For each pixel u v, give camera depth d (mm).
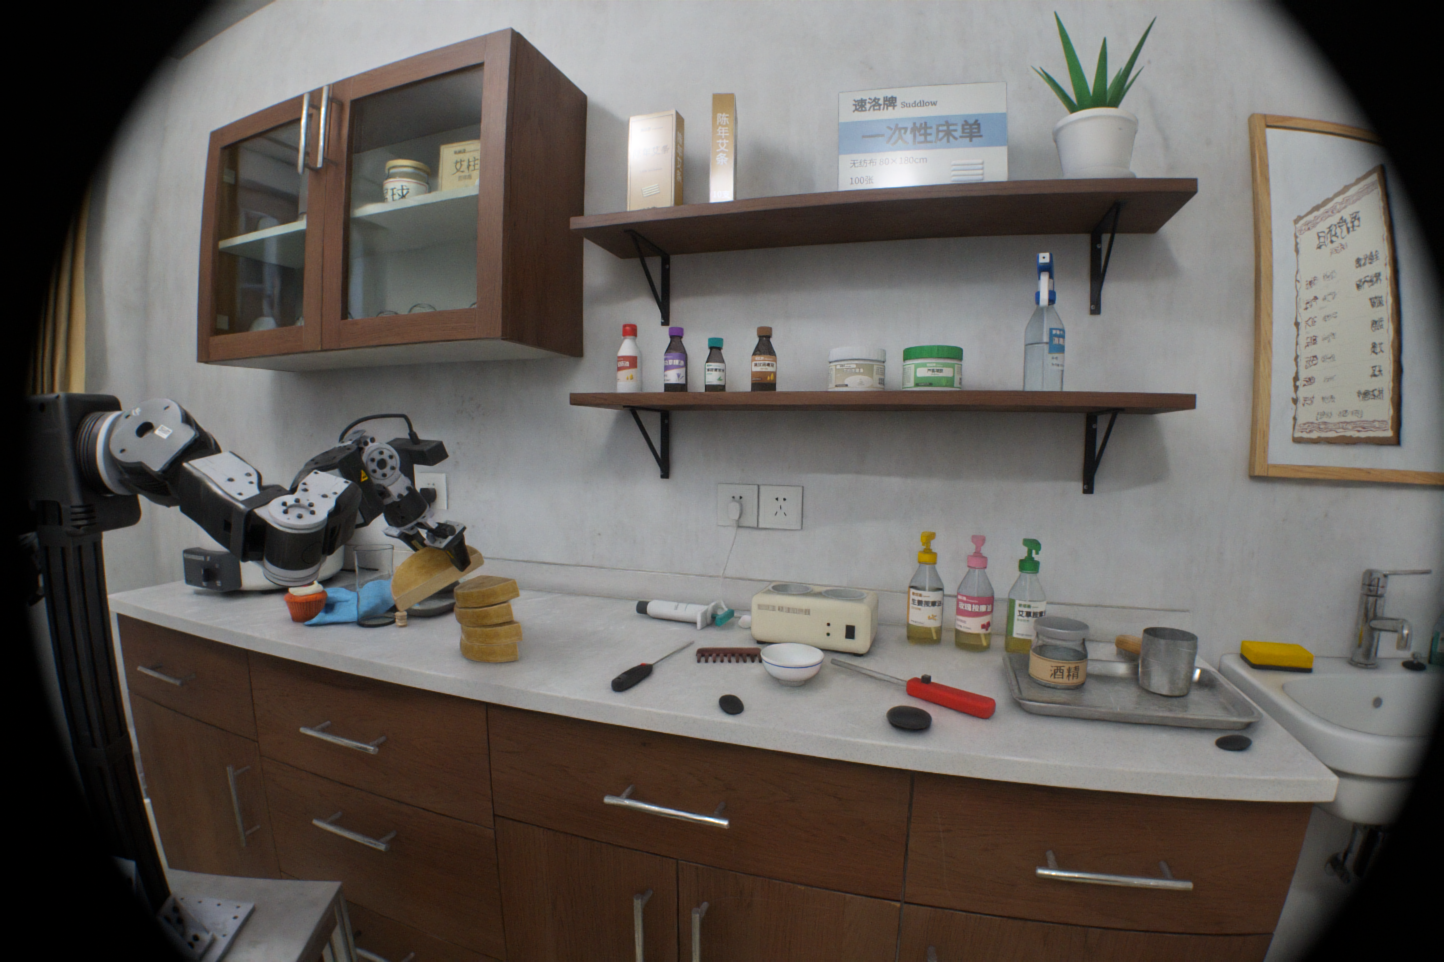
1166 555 1049
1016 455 1108
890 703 819
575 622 1157
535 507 1398
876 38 1111
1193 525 1033
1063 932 685
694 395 1056
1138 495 1055
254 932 780
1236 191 965
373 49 1442
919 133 944
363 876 1008
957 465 1138
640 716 796
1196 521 1031
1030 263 1075
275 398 1615
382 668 917
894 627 1158
